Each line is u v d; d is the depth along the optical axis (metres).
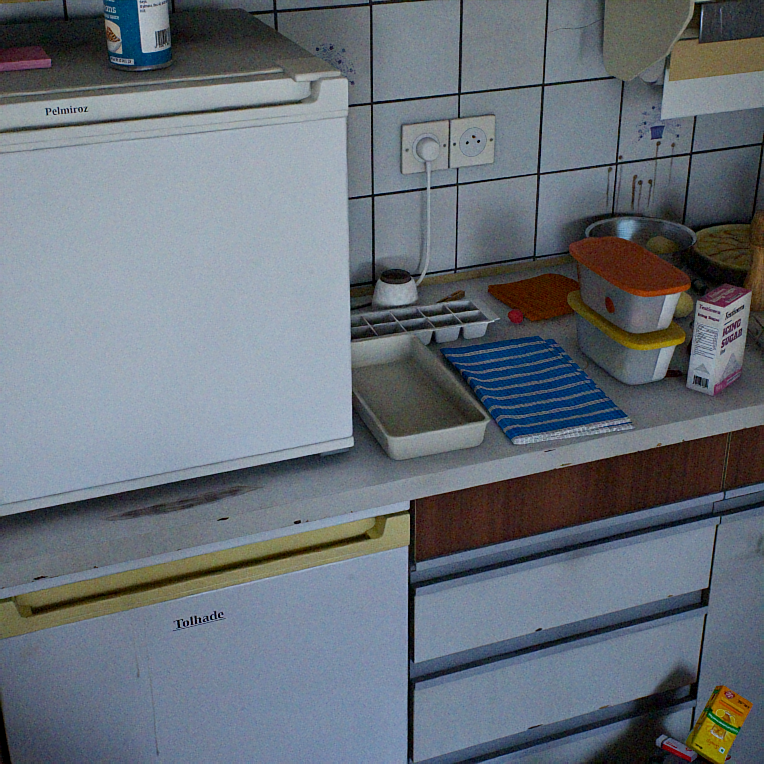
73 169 1.417
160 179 1.458
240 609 1.680
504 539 1.804
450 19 2.071
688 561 1.961
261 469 1.691
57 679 1.620
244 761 1.793
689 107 2.107
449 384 1.841
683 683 2.075
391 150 2.129
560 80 2.192
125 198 1.453
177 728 1.724
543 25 2.136
